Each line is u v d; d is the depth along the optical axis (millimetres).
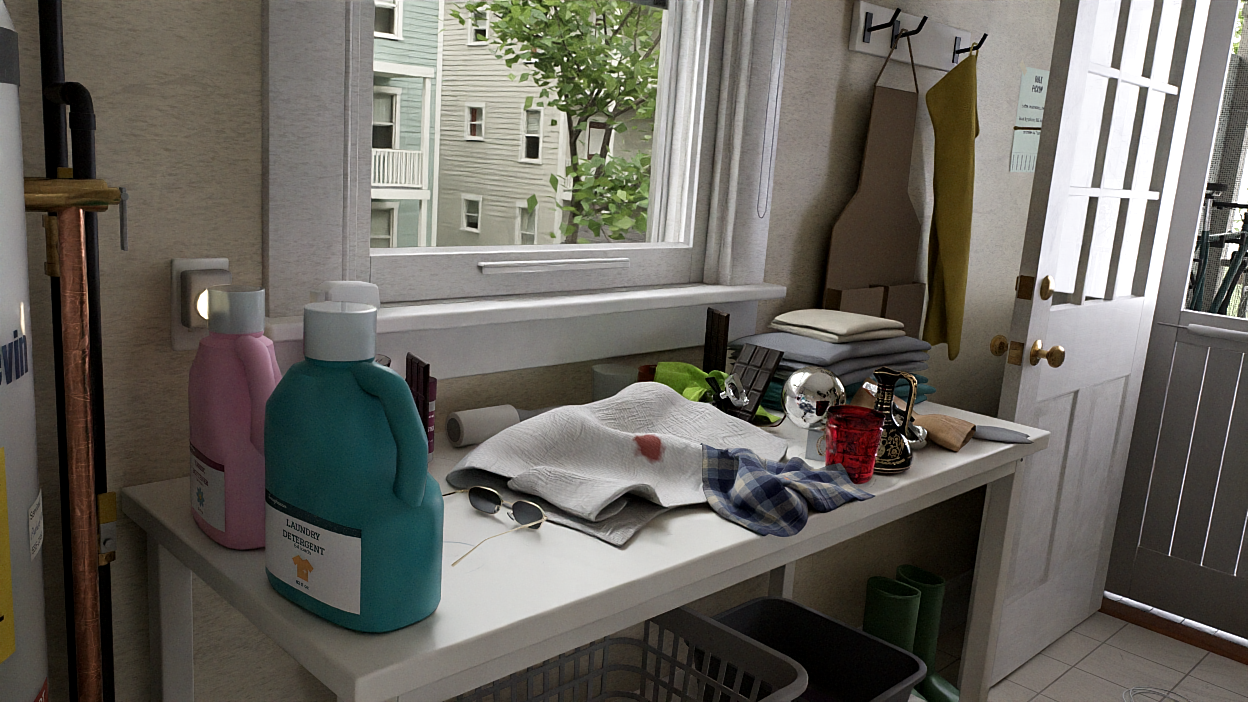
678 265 1883
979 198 2626
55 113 1039
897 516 1504
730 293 1863
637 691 1962
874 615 2432
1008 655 2690
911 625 2399
